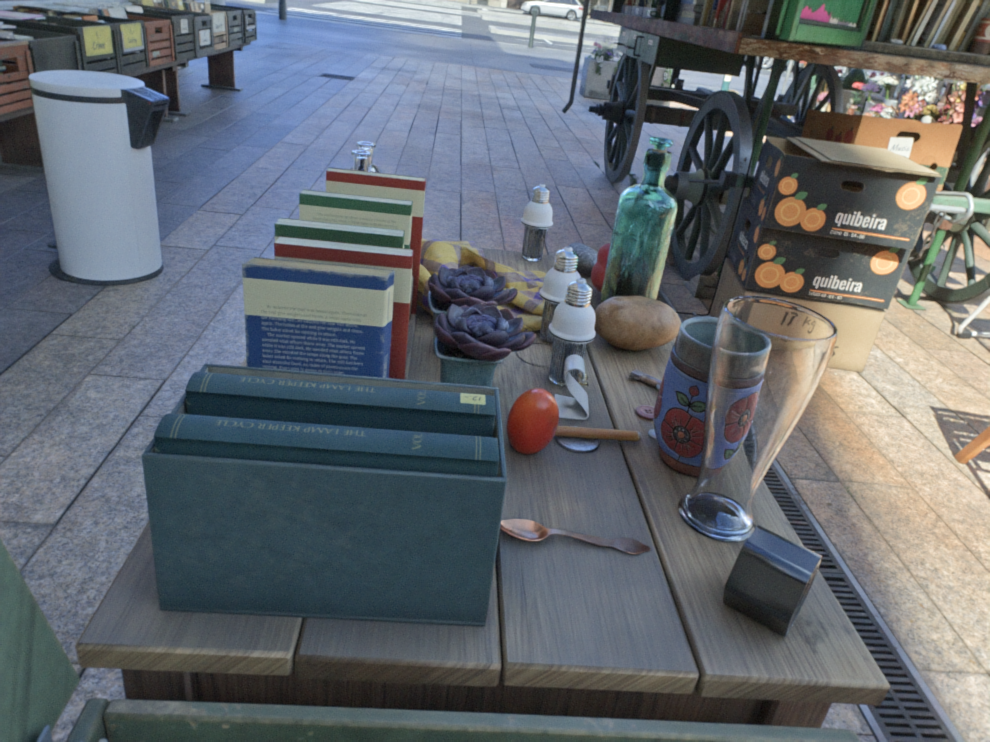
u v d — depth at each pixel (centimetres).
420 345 82.1
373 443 41.2
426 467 41.6
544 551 53.9
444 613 46.1
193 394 44.7
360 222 71.8
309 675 43.9
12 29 365.7
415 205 81.6
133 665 43.1
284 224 61.2
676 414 61.9
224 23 606.0
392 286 54.9
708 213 337.3
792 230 253.1
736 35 255.3
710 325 64.7
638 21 395.9
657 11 443.1
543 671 44.8
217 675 47.8
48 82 238.3
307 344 55.5
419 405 45.8
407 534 43.1
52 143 247.2
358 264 58.0
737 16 318.5
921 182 239.9
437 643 45.2
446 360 67.4
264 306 53.9
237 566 43.6
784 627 47.6
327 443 40.8
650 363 85.0
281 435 40.8
